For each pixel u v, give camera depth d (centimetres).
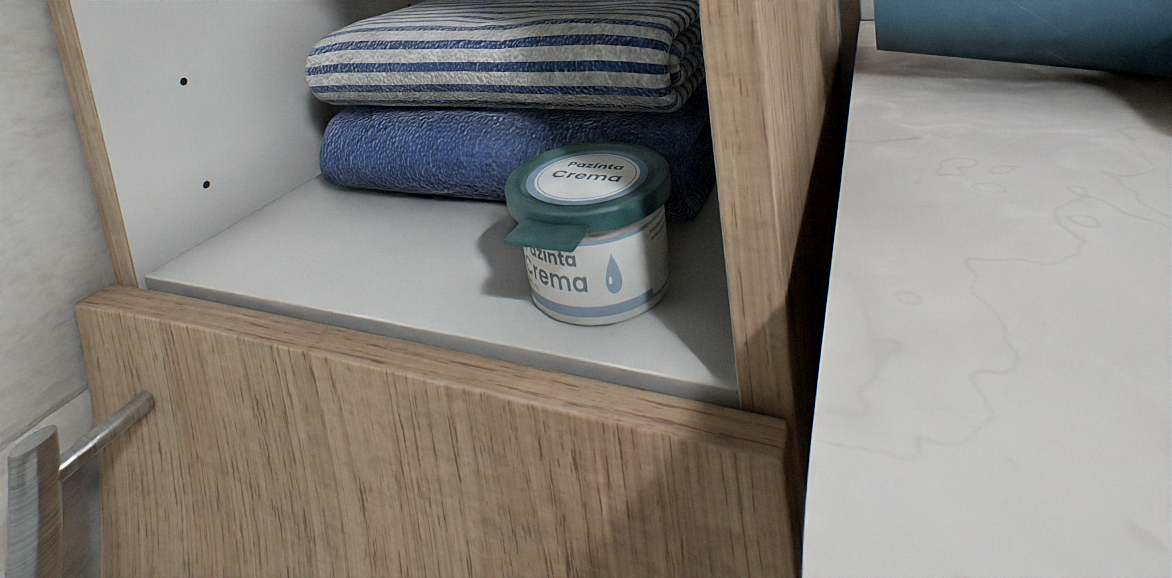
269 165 45.2
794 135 26.3
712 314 28.0
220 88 42.2
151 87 38.3
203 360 32.5
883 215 22.4
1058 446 13.8
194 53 40.7
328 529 30.9
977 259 19.5
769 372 22.8
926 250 20.2
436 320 29.9
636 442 23.1
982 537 12.3
